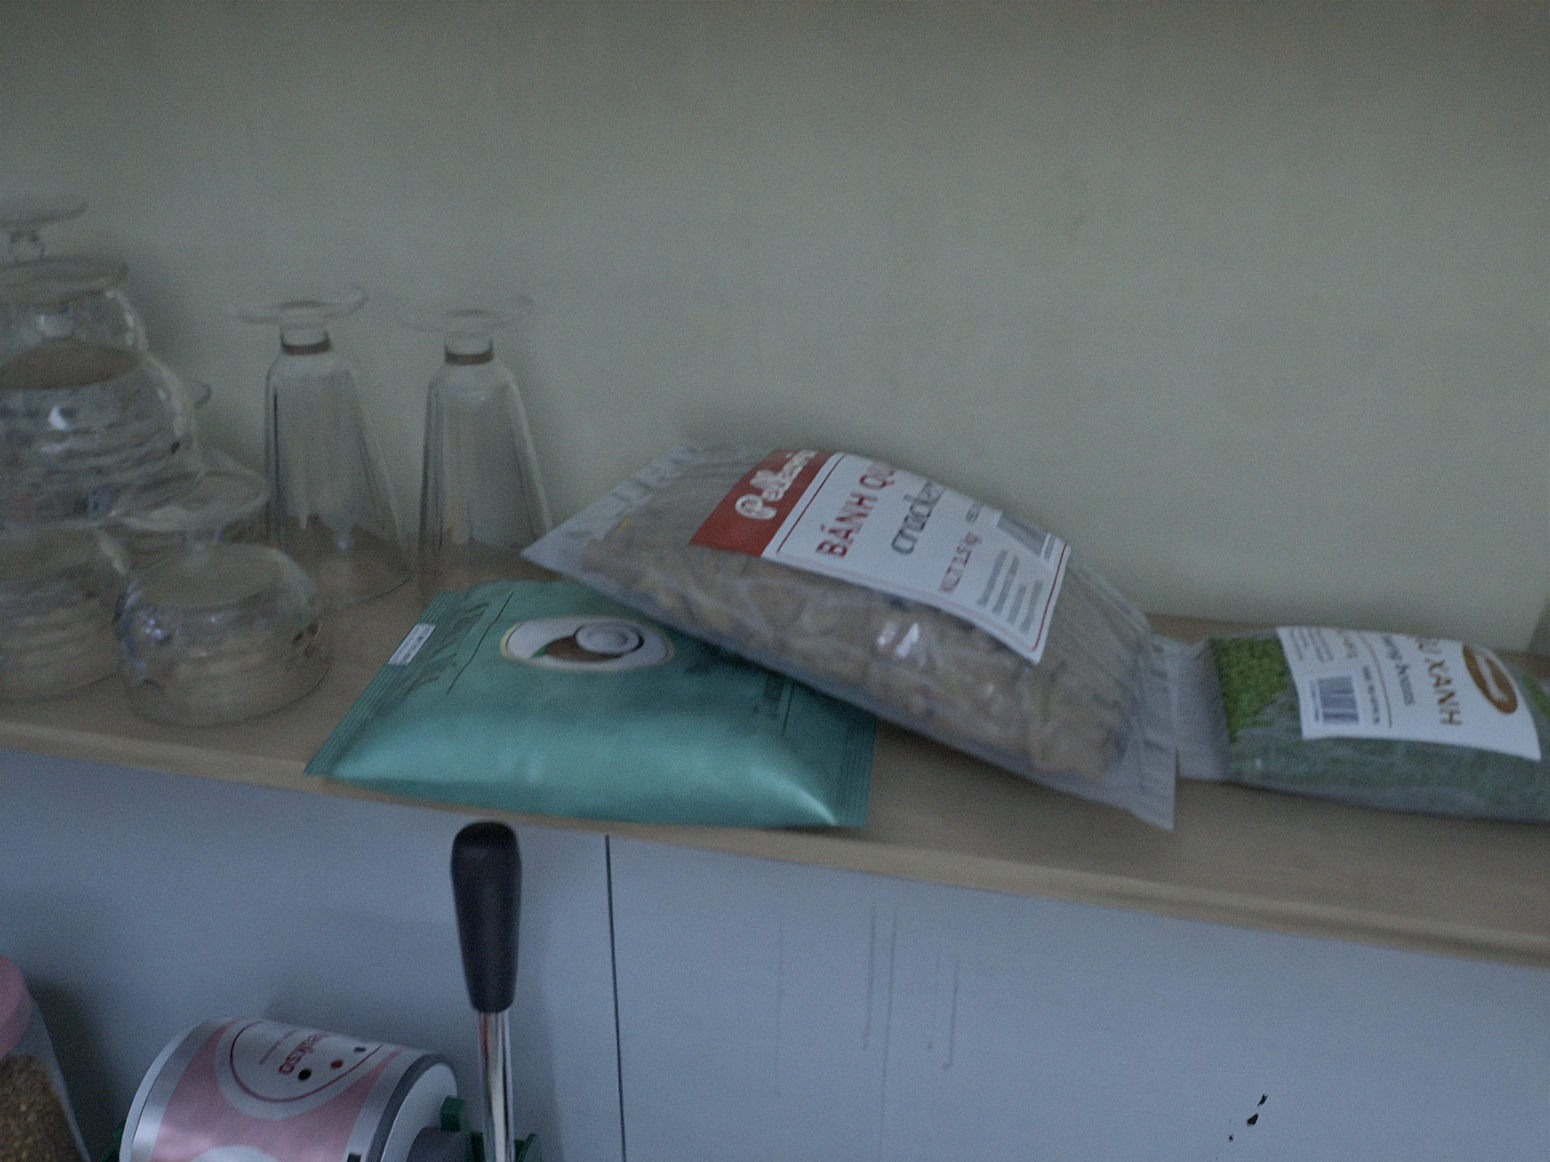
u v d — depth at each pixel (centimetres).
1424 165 59.8
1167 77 60.3
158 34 68.9
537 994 93.7
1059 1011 84.8
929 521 59.1
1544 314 61.6
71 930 100.8
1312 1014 80.9
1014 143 62.8
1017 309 66.4
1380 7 57.3
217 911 96.5
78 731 60.7
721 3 62.7
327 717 62.1
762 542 56.3
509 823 87.0
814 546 56.3
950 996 86.1
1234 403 66.3
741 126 65.0
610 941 90.0
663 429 73.3
